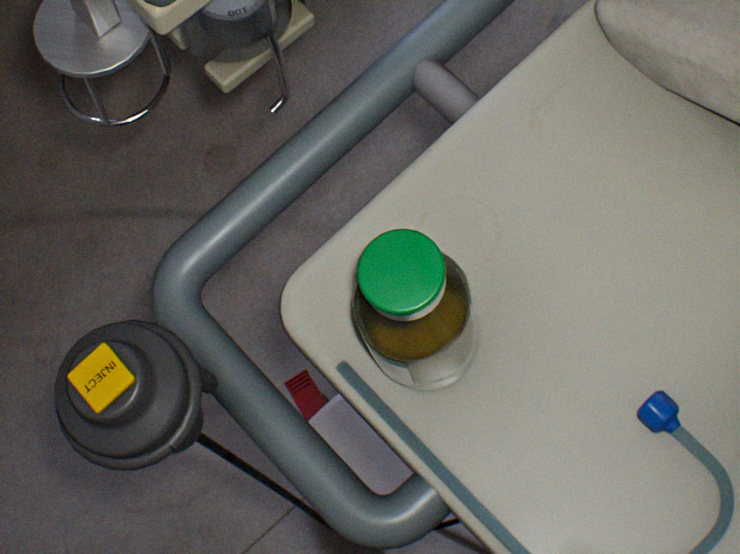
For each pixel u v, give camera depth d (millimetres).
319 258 611
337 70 1725
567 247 593
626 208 596
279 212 640
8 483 1572
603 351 572
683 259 582
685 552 532
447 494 560
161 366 547
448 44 654
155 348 551
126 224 1686
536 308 584
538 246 596
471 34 660
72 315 1647
